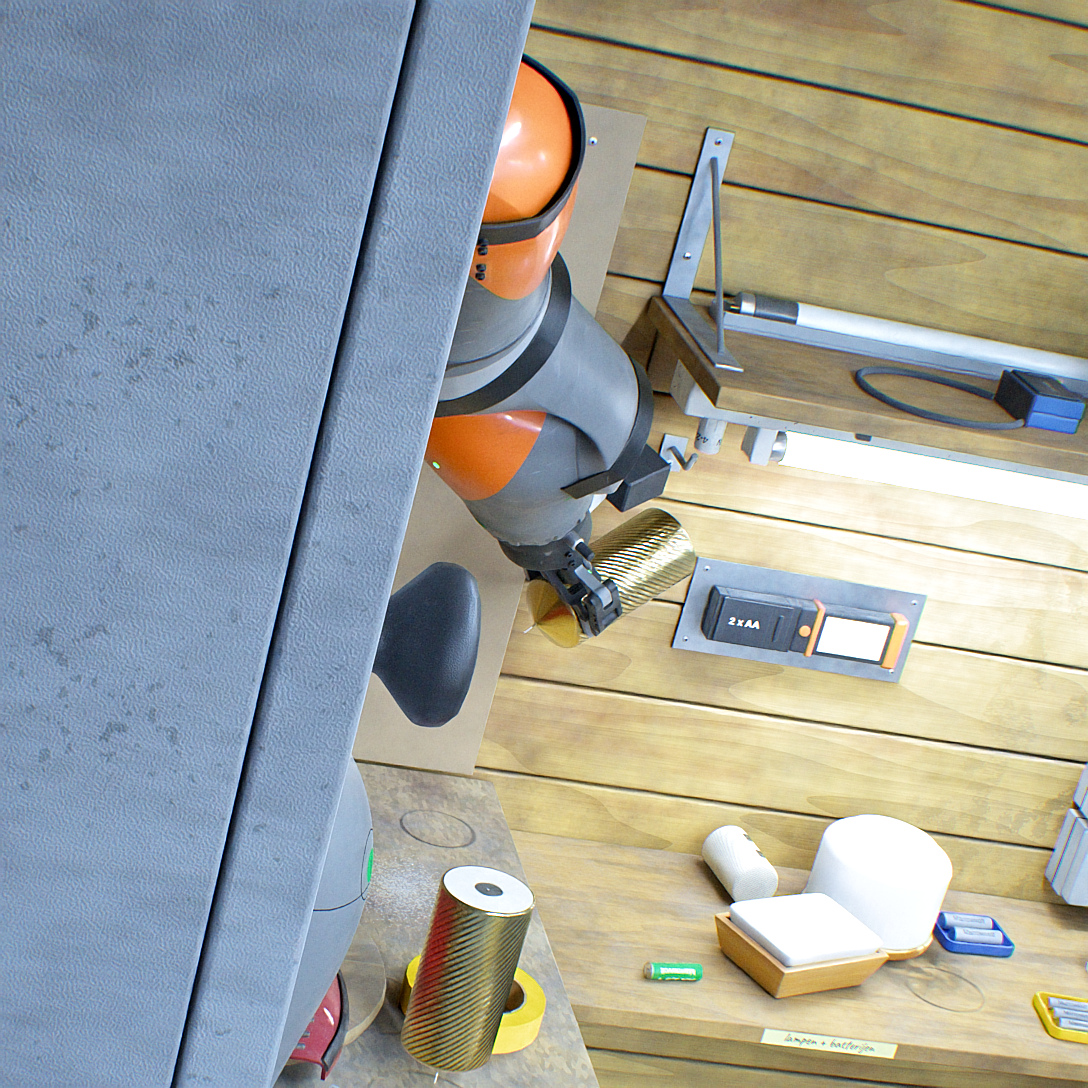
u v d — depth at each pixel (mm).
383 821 2175
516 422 1752
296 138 397
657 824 2350
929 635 2297
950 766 2359
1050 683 2335
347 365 416
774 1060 2483
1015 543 2266
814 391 1956
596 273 2100
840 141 2084
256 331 410
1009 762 2365
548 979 1988
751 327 2076
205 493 421
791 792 2351
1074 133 2105
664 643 2269
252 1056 472
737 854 2287
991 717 2343
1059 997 2238
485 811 2236
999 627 2302
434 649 468
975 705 2335
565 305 1628
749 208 2102
